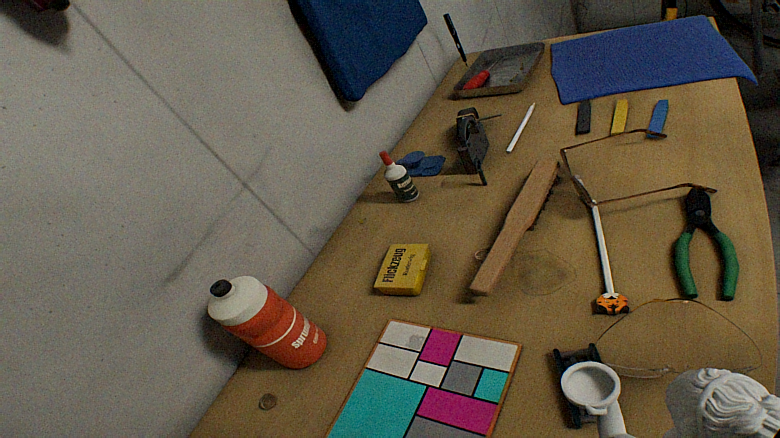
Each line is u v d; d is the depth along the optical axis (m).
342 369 0.511
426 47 0.978
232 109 0.566
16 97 0.370
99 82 0.430
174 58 0.496
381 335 0.522
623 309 0.411
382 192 0.768
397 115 0.889
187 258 0.524
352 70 0.697
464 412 0.406
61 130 0.405
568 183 0.591
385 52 0.765
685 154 0.536
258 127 0.603
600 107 0.692
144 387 0.482
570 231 0.526
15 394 0.374
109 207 0.448
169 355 0.508
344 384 0.493
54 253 0.405
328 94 0.717
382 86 0.842
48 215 0.400
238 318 0.446
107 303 0.449
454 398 0.422
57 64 0.396
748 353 0.329
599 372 0.185
